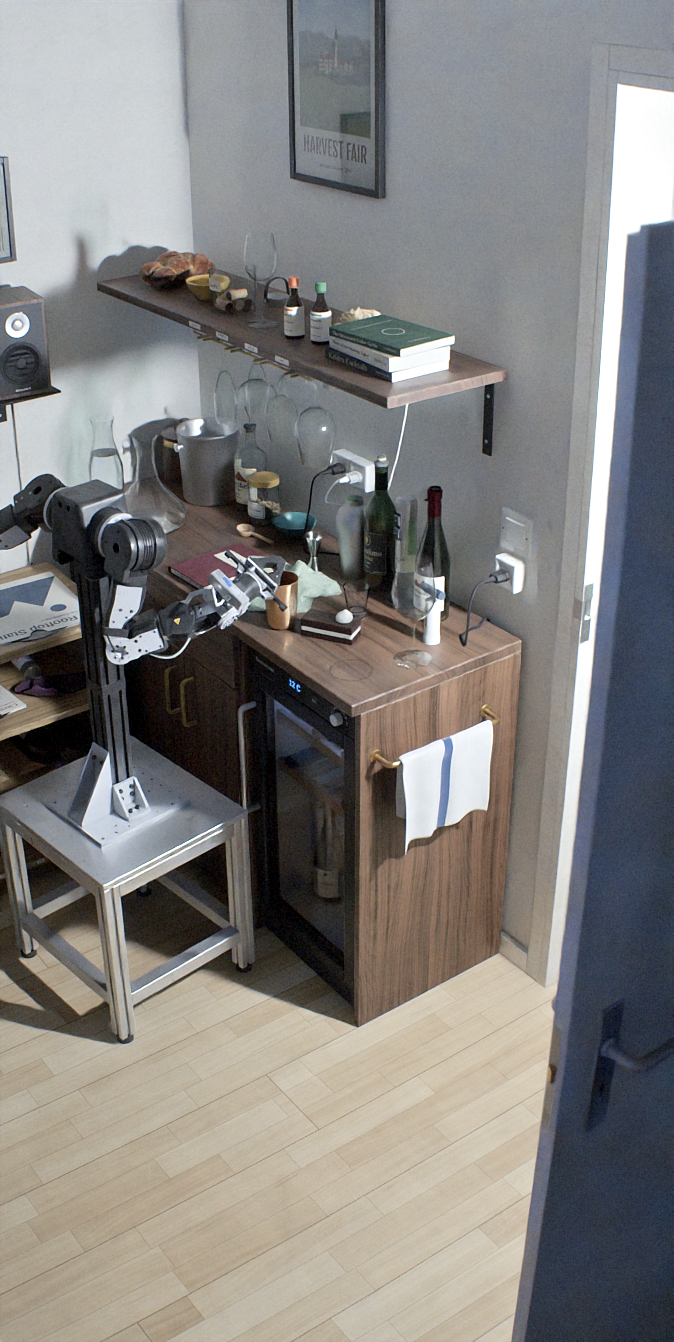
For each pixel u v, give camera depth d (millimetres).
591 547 2769
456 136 2724
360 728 2824
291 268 3337
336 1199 2778
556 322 2661
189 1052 3156
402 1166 2853
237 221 3468
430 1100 3017
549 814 3117
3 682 3644
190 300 3319
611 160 2397
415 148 2836
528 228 2642
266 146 3267
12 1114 2983
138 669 3652
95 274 3544
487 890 3305
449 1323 2506
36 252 3422
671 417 1311
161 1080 3078
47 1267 2624
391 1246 2670
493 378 2798
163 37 3377
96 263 3533
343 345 2831
